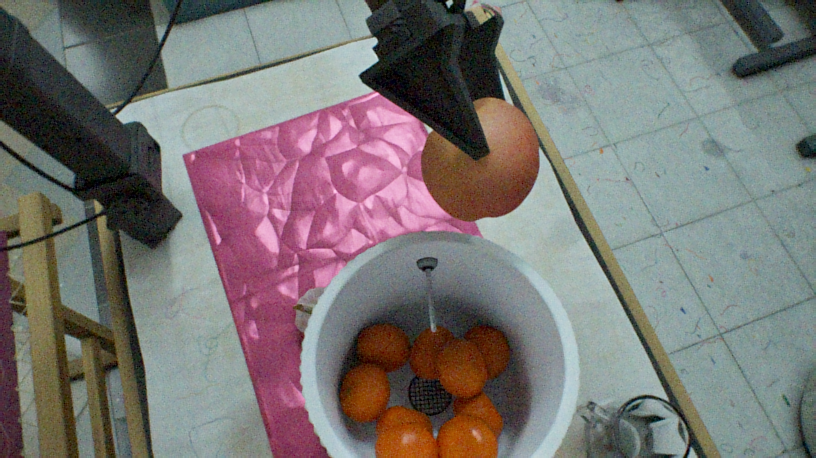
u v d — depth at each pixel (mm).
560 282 642
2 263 759
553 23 1867
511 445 507
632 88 1763
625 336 618
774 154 1671
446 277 505
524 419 506
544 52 1817
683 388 611
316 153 706
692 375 1407
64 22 1850
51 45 1811
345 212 674
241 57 1797
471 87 407
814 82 1782
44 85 424
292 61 771
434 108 332
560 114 1720
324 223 668
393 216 672
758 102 1747
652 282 1505
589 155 1662
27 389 1376
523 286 435
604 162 1653
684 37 1850
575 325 622
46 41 1817
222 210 673
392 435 461
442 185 357
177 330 615
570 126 1703
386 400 509
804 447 1340
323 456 564
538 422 437
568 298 634
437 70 321
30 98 418
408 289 530
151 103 736
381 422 507
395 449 454
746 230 1569
